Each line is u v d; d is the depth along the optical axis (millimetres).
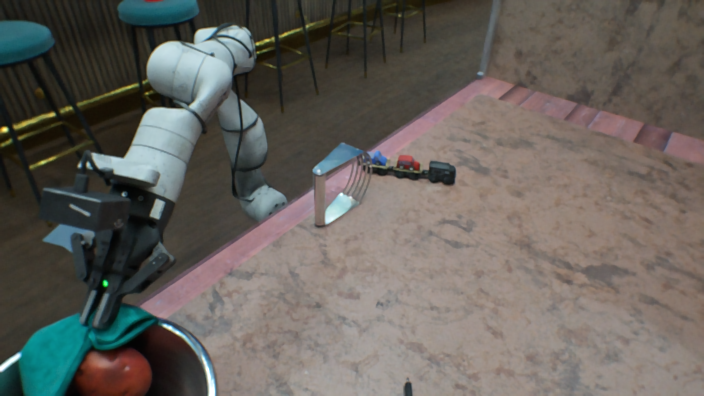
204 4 2913
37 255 1812
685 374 644
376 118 2796
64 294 1661
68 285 1694
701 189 1003
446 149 1111
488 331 693
